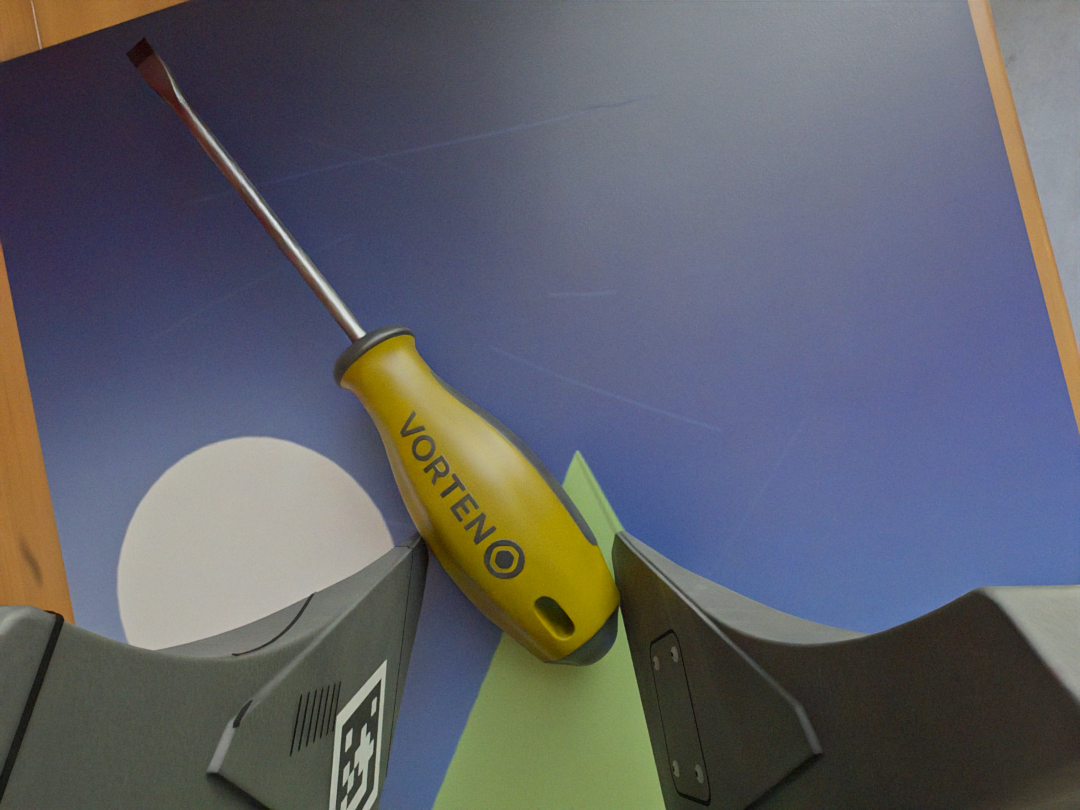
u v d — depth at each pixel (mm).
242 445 165
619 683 153
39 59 174
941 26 145
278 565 164
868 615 146
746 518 150
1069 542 141
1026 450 142
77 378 172
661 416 152
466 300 158
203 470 167
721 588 93
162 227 169
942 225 145
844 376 147
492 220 158
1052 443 142
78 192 172
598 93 155
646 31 154
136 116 170
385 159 161
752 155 150
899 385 146
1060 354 144
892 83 147
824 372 148
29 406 177
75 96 172
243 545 165
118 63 171
